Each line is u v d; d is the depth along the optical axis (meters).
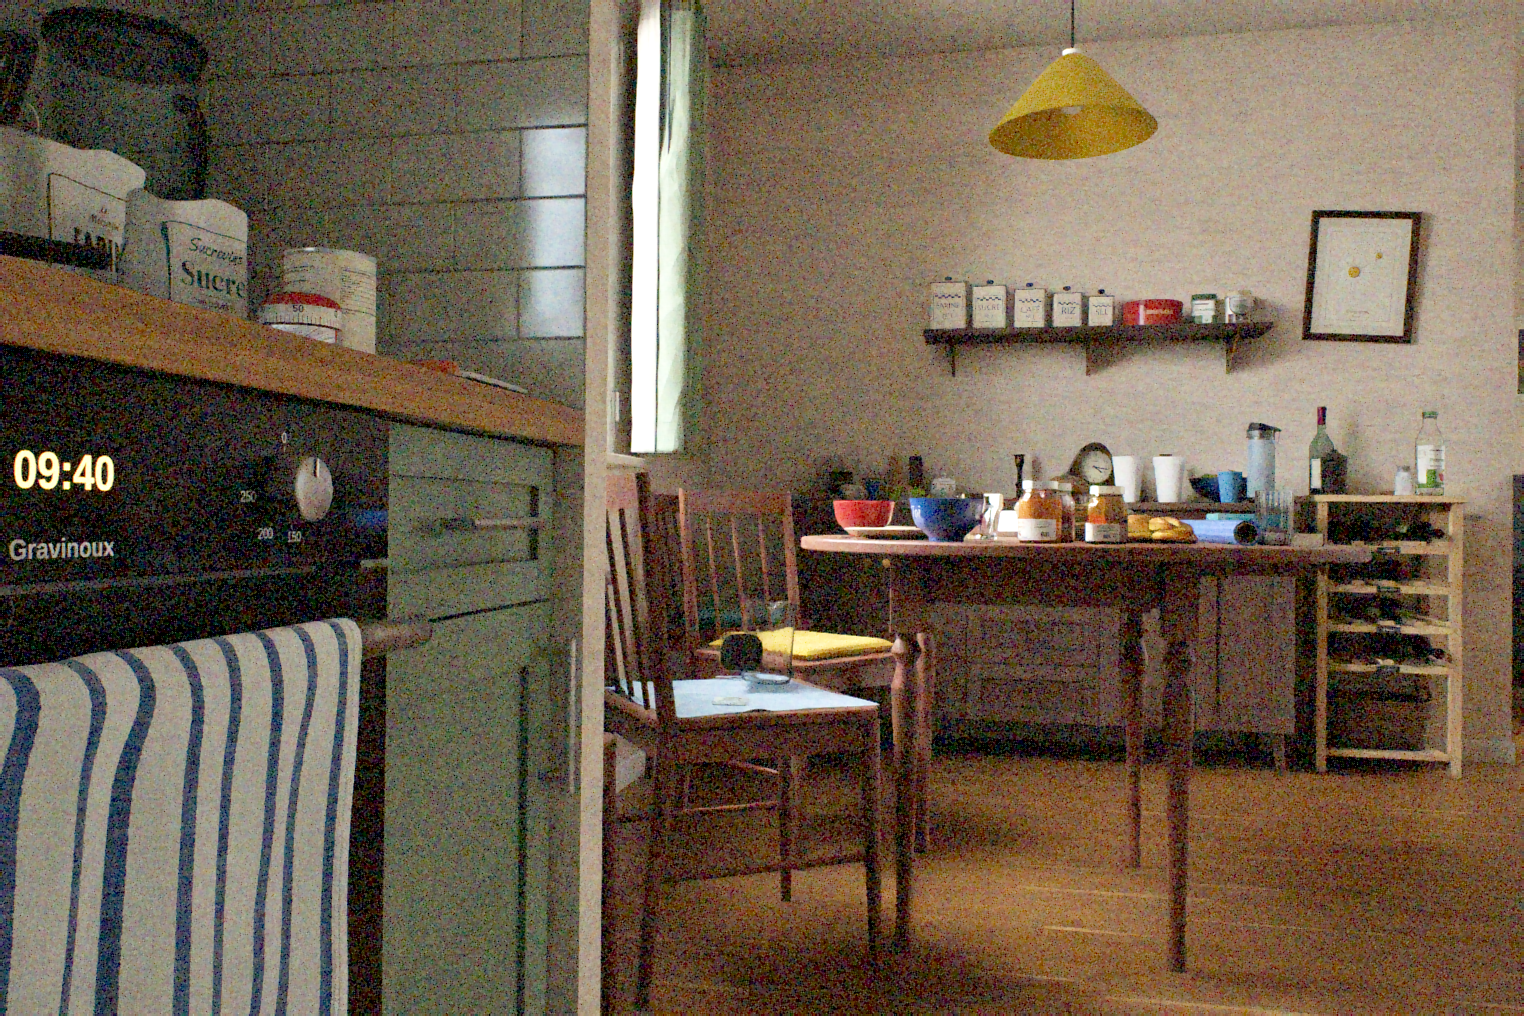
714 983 1.946
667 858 2.653
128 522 0.578
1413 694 3.805
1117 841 2.834
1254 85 4.005
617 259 3.250
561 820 1.214
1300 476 3.962
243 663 0.567
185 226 0.925
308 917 0.625
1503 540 3.836
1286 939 2.181
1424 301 3.891
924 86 4.231
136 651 0.511
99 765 0.473
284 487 0.682
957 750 3.927
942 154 4.215
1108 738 4.070
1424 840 2.874
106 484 0.562
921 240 4.227
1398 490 3.664
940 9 3.861
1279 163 3.986
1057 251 4.131
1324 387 3.950
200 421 0.630
